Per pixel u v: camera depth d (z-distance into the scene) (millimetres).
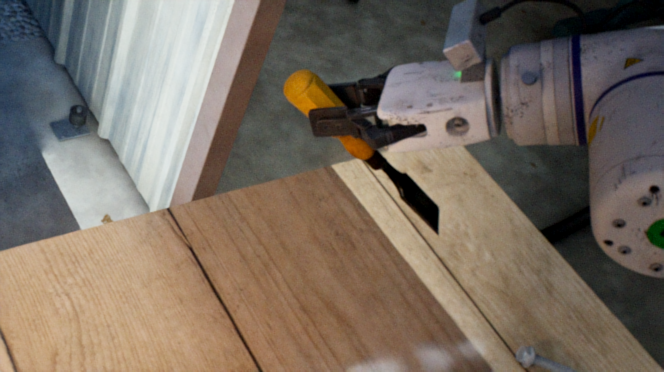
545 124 769
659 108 654
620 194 617
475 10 801
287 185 1154
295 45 2766
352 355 988
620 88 701
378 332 1015
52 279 999
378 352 996
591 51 750
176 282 1021
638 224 622
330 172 1182
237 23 1603
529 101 768
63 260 1019
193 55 1819
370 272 1074
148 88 2043
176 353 957
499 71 2828
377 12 2955
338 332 1007
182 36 1841
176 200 1988
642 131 642
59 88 2475
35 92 2450
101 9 2185
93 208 2195
